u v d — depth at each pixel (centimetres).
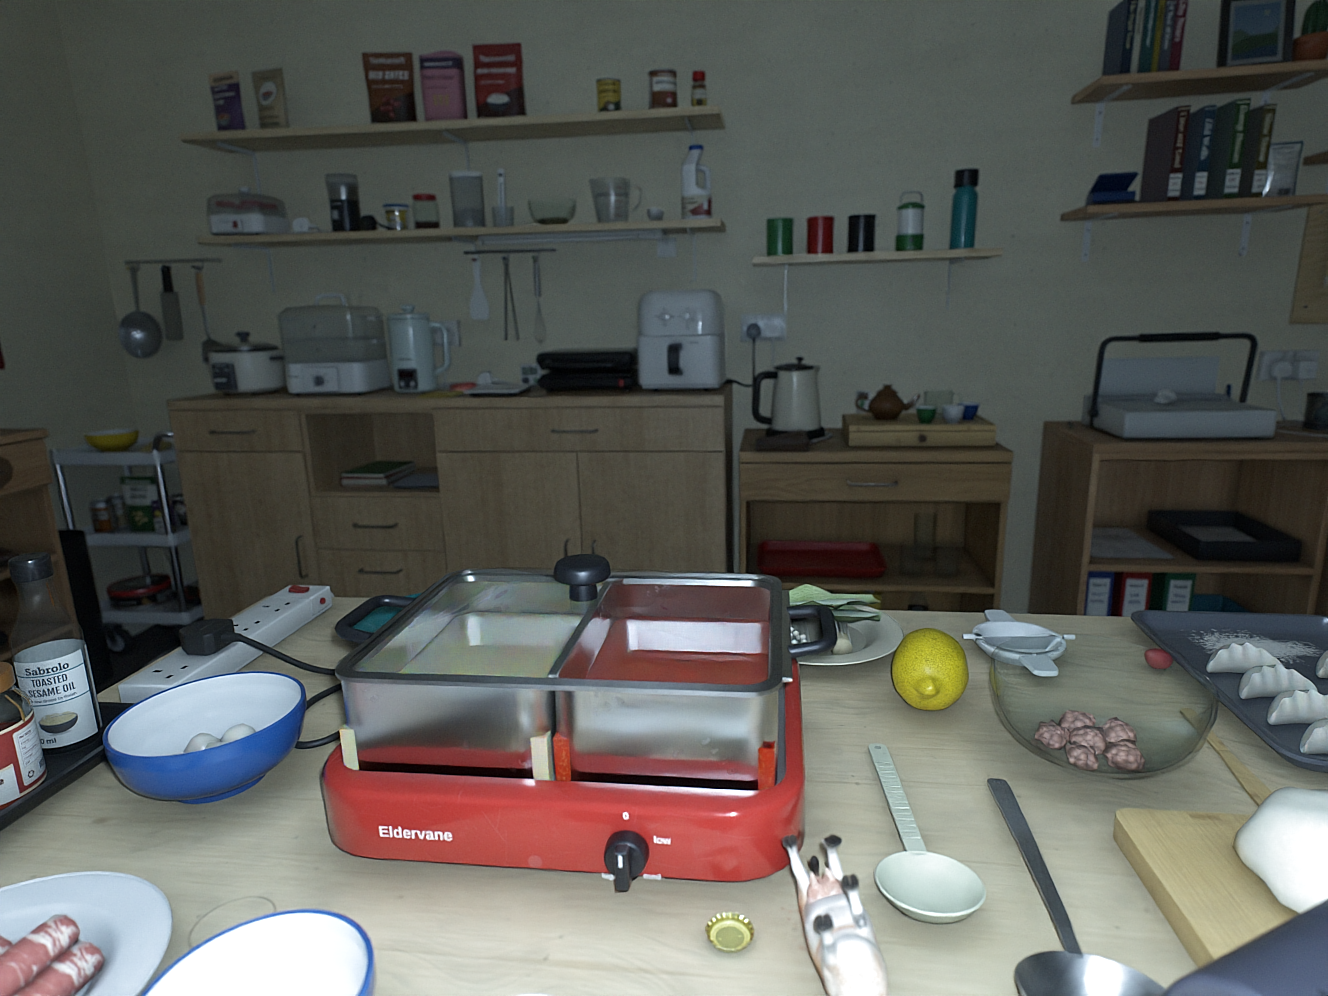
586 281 266.4
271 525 253.4
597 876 58.0
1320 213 233.6
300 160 269.2
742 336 261.4
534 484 238.9
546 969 50.1
